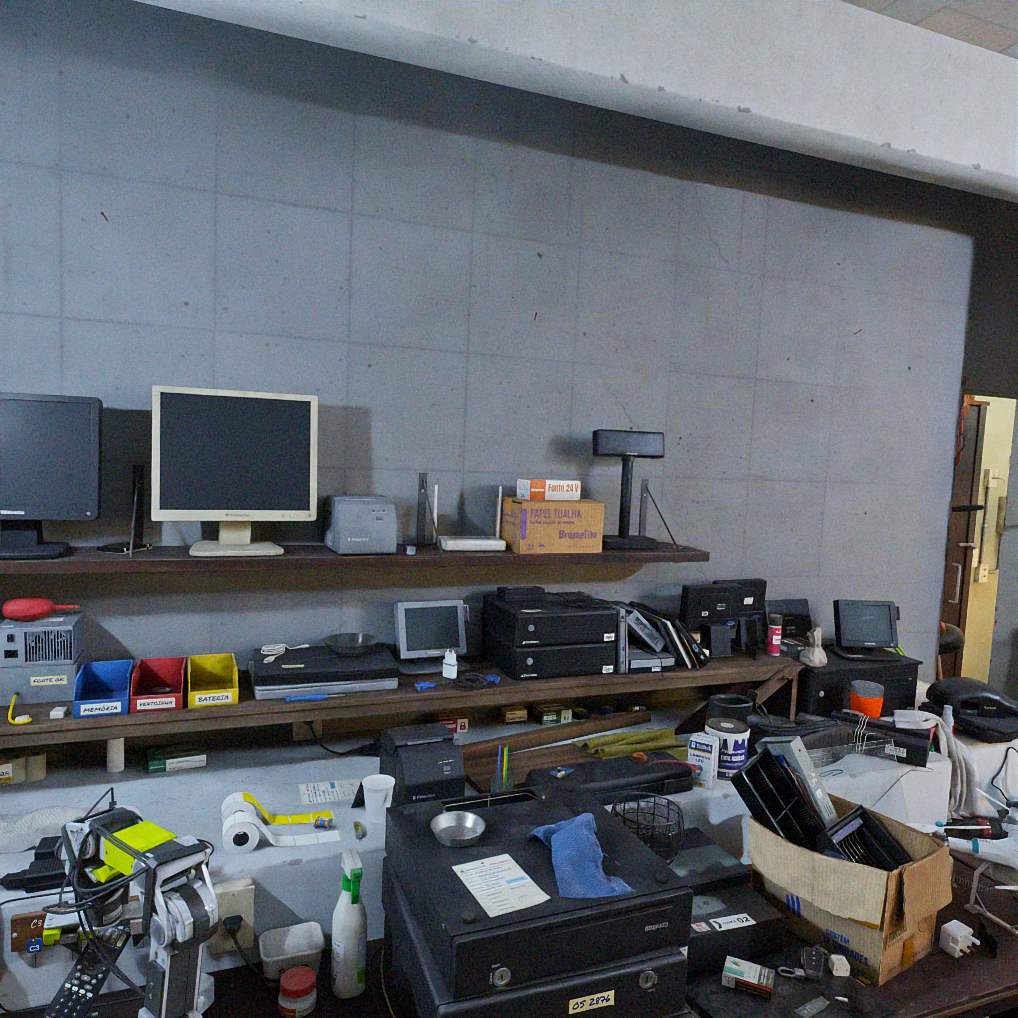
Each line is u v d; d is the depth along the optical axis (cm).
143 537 187.9
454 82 205.2
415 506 212.5
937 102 194.2
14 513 164.7
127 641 189.0
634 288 230.9
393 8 143.7
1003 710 228.3
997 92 201.3
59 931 117.4
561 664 203.4
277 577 200.7
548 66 157.4
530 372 221.2
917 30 189.6
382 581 211.1
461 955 108.9
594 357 228.2
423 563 192.2
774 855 157.2
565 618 202.3
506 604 209.8
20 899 130.5
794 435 258.3
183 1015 108.3
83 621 181.8
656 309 234.3
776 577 261.3
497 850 133.3
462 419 215.1
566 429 227.1
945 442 284.3
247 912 139.9
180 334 186.8
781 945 152.5
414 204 204.4
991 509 498.1
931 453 282.2
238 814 150.1
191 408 177.4
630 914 119.5
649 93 167.3
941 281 275.9
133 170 179.8
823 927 153.9
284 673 178.8
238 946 133.0
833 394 262.7
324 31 147.6
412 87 201.3
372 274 202.2
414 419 210.1
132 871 105.5
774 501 257.9
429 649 206.8
